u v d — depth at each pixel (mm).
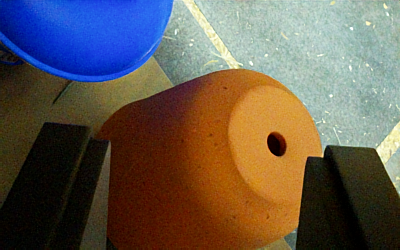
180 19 1864
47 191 82
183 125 441
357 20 2229
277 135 457
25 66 540
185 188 435
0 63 530
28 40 445
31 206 79
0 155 504
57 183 84
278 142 469
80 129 99
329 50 2115
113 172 471
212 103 444
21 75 536
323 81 2056
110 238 479
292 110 465
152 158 449
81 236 77
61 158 91
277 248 602
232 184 431
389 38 2279
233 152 433
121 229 472
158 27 491
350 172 95
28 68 541
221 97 446
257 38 1982
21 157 512
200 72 1836
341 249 80
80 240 76
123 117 491
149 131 458
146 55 496
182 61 1819
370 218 84
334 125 2016
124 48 471
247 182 432
